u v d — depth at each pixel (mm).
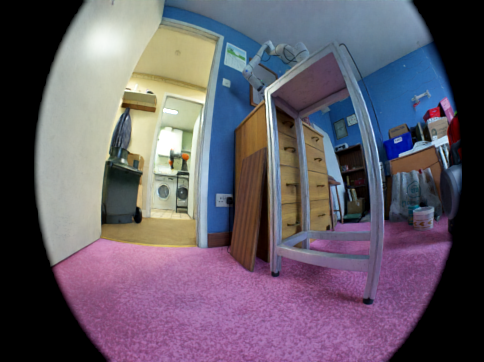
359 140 2072
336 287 329
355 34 1154
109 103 514
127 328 110
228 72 1271
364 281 286
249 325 243
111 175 827
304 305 294
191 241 973
